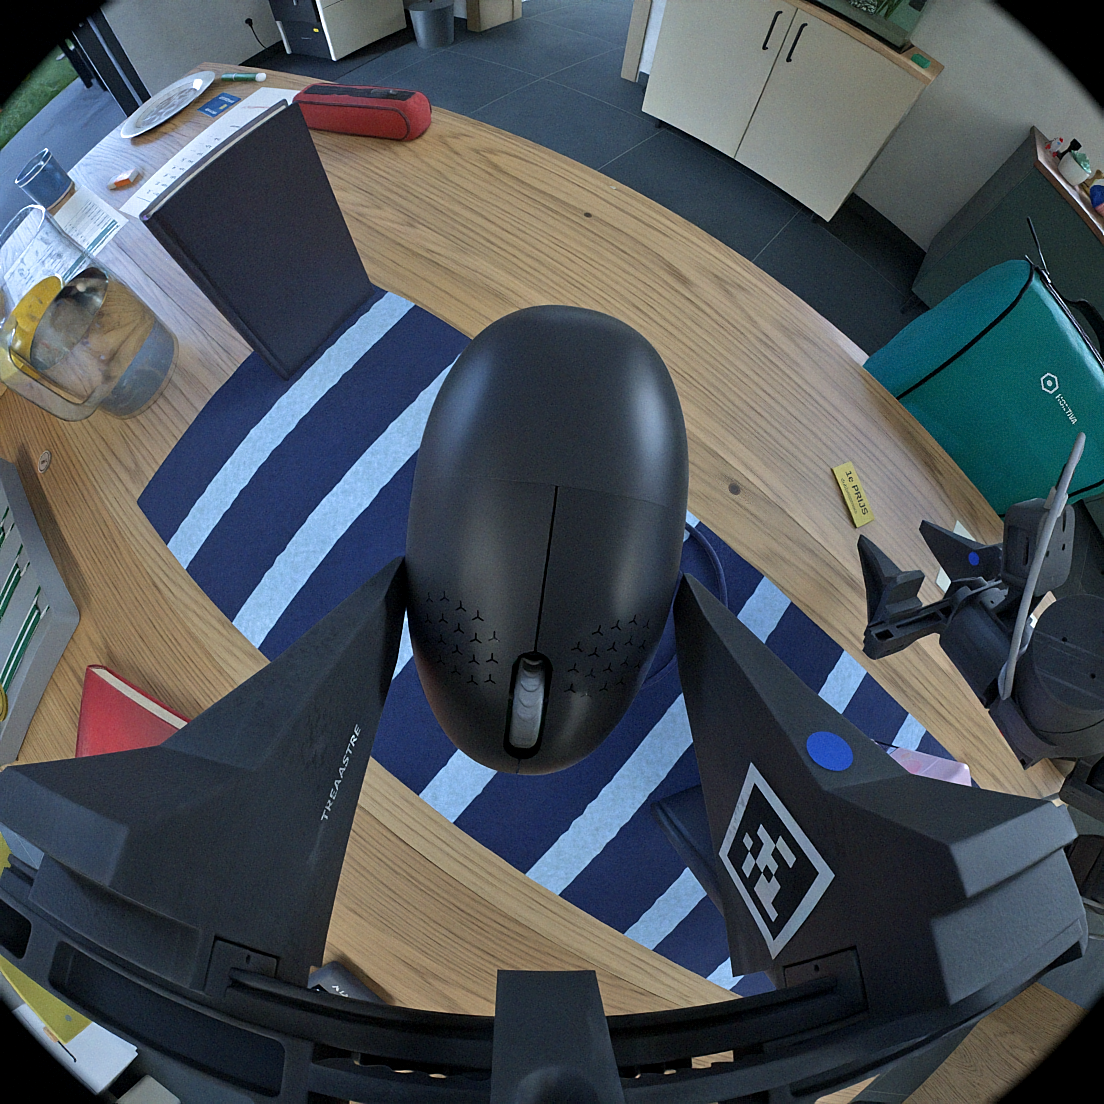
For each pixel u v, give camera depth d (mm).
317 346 357
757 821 66
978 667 213
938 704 340
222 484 339
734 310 388
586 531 80
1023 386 333
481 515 80
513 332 85
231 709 56
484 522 80
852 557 357
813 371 383
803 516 360
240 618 323
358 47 1409
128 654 314
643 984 293
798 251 1304
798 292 1271
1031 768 333
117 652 314
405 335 365
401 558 98
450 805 310
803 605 348
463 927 297
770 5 676
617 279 386
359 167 403
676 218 760
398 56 1444
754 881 64
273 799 52
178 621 322
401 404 355
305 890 59
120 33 711
